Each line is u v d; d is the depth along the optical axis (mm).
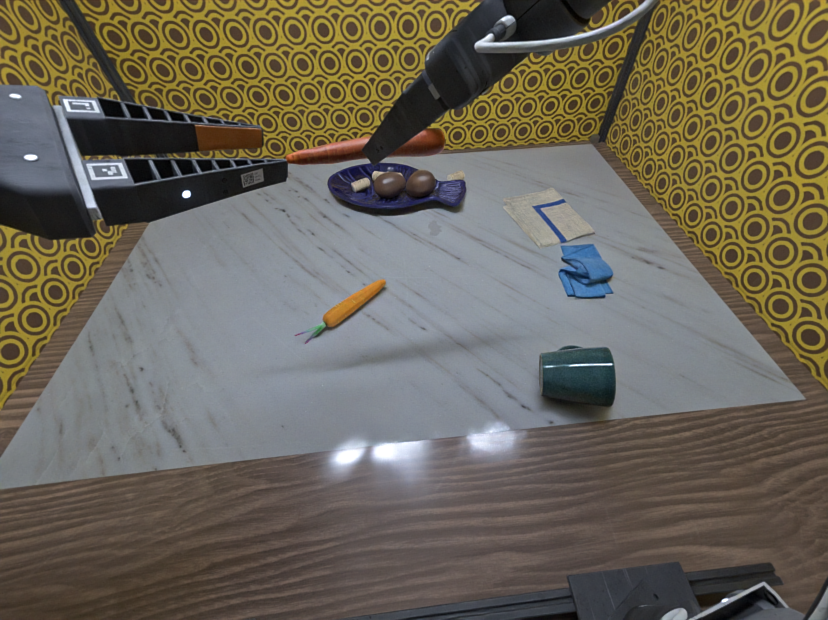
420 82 264
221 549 440
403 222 845
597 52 912
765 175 623
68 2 732
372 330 646
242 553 437
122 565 432
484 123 1016
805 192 566
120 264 767
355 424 536
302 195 922
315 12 795
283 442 521
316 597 410
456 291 703
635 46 893
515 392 565
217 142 327
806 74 552
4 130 225
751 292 666
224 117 936
